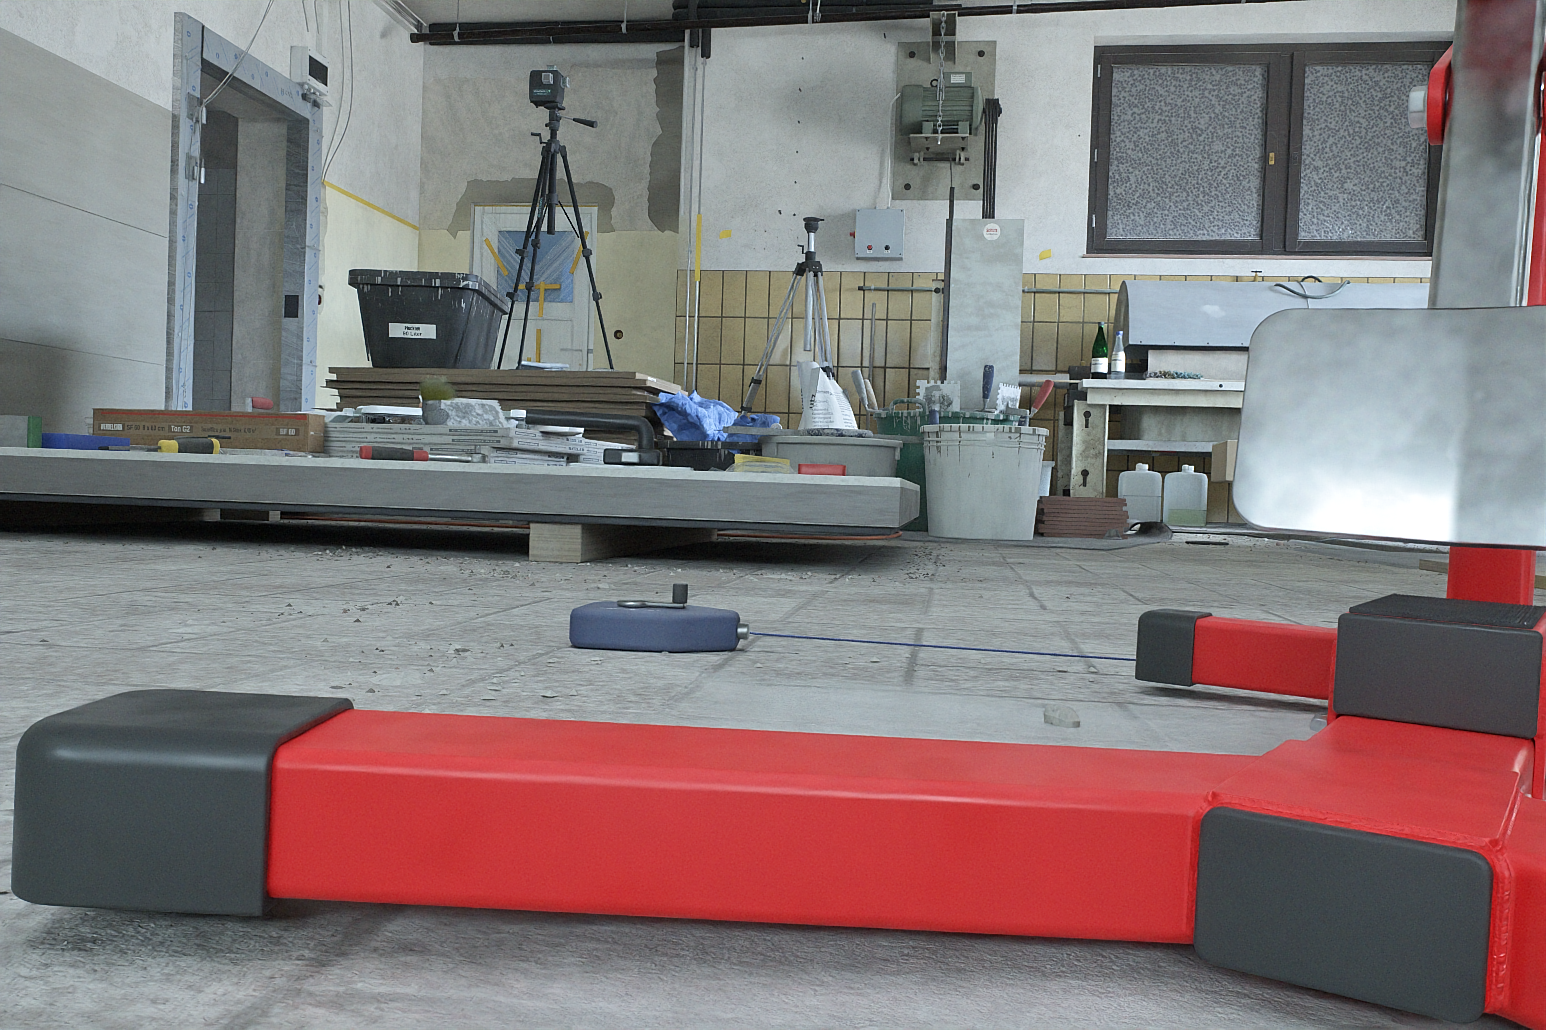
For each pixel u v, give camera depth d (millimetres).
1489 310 467
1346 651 445
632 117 8826
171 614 1036
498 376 4752
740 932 340
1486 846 277
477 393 4772
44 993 286
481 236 9045
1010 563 2263
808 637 920
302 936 326
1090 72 7862
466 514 1871
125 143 5834
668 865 309
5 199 5115
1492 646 422
